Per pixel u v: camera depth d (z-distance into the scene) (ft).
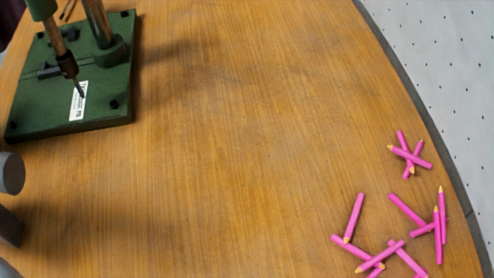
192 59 1.896
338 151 1.549
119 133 1.625
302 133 1.608
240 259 1.284
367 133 1.601
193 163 1.528
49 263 1.245
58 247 1.291
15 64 1.961
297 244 1.314
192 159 1.539
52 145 1.590
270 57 1.893
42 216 1.370
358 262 1.260
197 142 1.589
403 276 1.213
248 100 1.723
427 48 1.334
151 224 1.366
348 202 1.408
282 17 2.095
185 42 1.979
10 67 1.949
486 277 1.860
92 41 1.917
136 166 1.521
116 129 1.639
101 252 1.290
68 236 1.323
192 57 1.905
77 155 1.556
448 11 1.130
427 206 1.378
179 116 1.675
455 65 1.165
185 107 1.706
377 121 1.639
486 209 1.058
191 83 1.795
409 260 1.212
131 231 1.347
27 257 1.249
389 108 1.683
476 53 1.025
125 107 1.621
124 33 1.941
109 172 1.504
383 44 3.107
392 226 1.338
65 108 1.629
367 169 1.493
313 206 1.403
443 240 1.249
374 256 1.270
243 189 1.454
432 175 1.462
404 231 1.321
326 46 1.941
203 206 1.412
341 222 1.359
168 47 1.960
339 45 1.946
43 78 1.747
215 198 1.432
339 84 1.775
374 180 1.461
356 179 1.467
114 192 1.448
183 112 1.689
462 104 1.162
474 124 1.103
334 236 1.301
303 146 1.568
